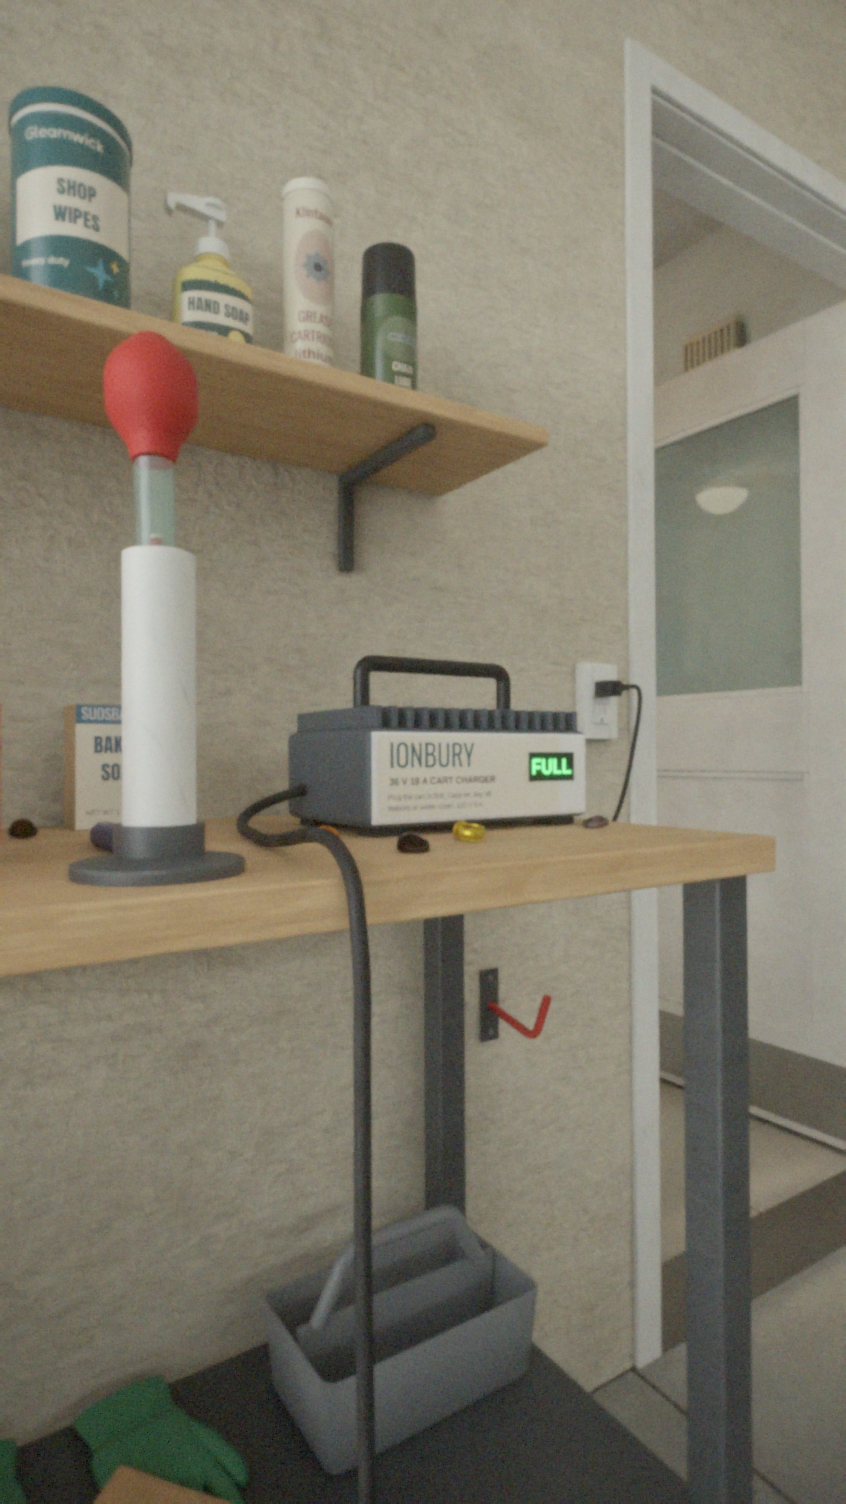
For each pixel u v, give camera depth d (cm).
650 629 131.8
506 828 76.8
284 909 44.4
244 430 87.8
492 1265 93.9
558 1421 81.8
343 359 103.1
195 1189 91.6
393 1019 105.9
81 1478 75.7
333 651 101.8
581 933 124.2
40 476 83.8
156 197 90.5
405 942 107.1
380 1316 85.8
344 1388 74.9
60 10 85.3
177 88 92.0
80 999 85.3
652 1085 130.8
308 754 77.0
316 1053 99.9
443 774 71.3
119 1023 87.4
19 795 82.3
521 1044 117.5
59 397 79.5
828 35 164.0
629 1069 129.5
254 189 96.8
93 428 86.6
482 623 114.6
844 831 195.5
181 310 78.8
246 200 96.3
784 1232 163.3
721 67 145.2
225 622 94.3
